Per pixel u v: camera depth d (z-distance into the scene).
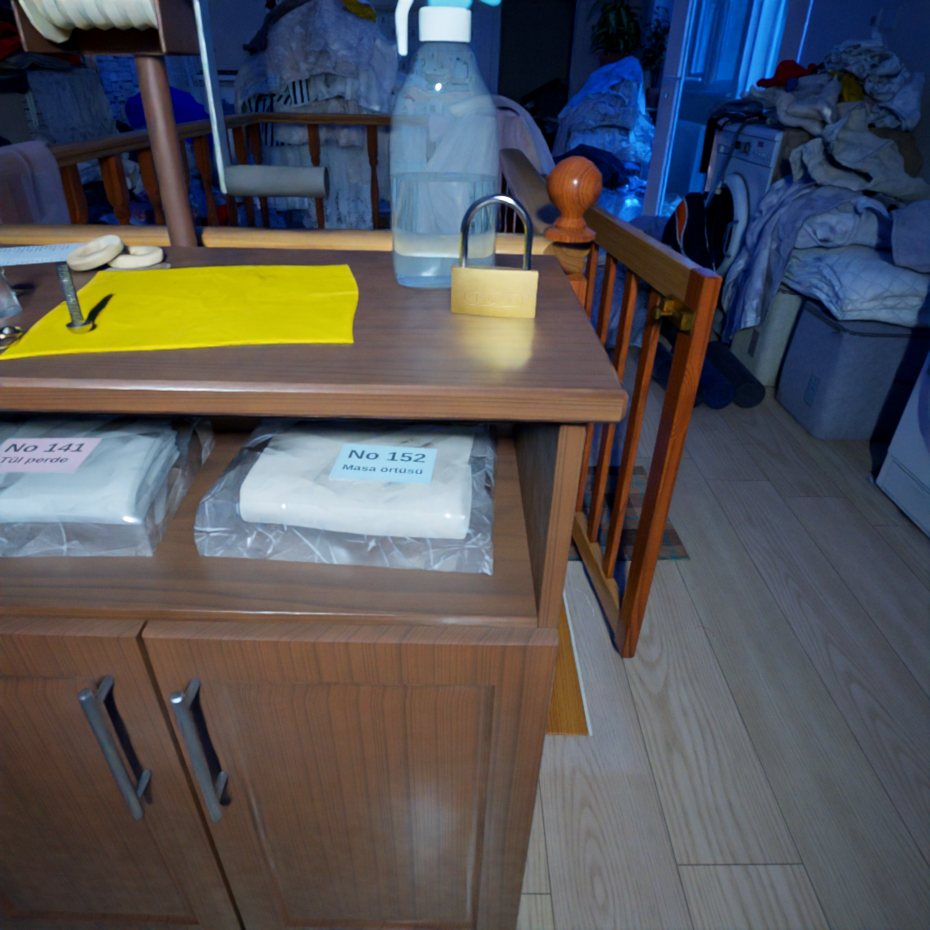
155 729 0.548
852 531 1.627
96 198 2.848
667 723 1.125
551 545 0.467
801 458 1.941
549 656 0.500
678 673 1.222
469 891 0.706
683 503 1.717
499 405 0.370
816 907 0.870
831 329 1.954
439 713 0.538
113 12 0.494
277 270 0.566
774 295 2.203
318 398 0.367
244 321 0.450
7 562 0.542
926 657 1.267
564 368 0.394
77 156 1.569
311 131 2.974
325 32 2.948
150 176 1.982
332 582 0.533
